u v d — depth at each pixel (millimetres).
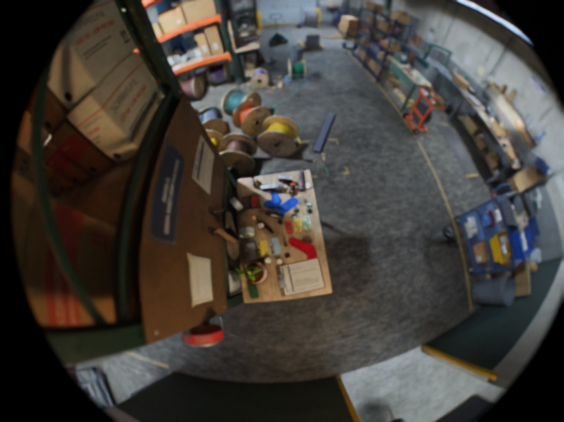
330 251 2099
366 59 3760
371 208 2302
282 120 2307
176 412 619
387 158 2630
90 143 397
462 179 2481
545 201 1132
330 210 2305
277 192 1440
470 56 2031
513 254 1035
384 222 2220
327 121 2874
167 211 549
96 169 518
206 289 722
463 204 2282
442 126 3022
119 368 1165
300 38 5014
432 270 1917
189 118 748
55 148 288
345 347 1618
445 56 2817
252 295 1108
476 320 1317
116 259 312
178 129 649
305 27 5877
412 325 1648
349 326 1727
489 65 1640
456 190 2390
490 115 2104
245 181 1491
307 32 5434
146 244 413
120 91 372
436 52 3049
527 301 753
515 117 1550
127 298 353
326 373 1481
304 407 943
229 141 2273
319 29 5720
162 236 498
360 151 2680
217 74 3231
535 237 1276
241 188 1465
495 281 1309
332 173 2521
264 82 3301
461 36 1914
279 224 1339
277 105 3157
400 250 2062
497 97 1844
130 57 361
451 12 1657
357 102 3203
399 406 1098
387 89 3489
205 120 2476
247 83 3571
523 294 905
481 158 2718
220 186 1156
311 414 828
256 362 1555
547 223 1069
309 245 1269
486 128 2489
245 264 1224
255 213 1377
